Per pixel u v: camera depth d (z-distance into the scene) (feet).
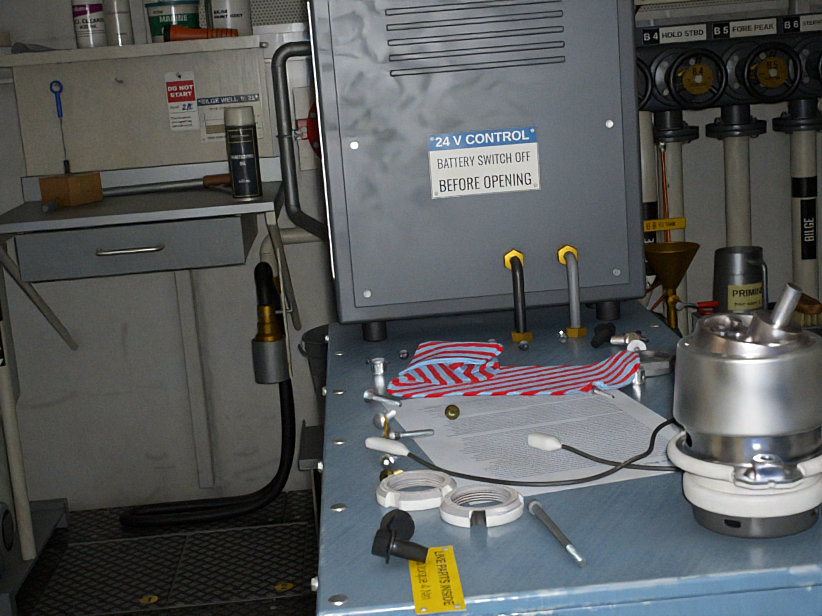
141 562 10.469
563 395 3.972
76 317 11.465
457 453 3.503
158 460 11.755
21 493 10.120
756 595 2.646
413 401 4.038
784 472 2.662
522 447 3.510
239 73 10.239
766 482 2.637
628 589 2.616
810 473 2.701
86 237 9.067
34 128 10.243
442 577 2.707
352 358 4.656
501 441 3.576
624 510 3.004
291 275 11.487
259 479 11.837
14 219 9.226
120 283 11.426
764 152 11.484
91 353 11.534
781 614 2.656
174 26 9.895
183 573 10.176
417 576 2.722
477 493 3.123
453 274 4.784
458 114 4.671
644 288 4.843
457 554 2.827
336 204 4.722
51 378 11.560
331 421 3.899
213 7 10.081
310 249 11.451
